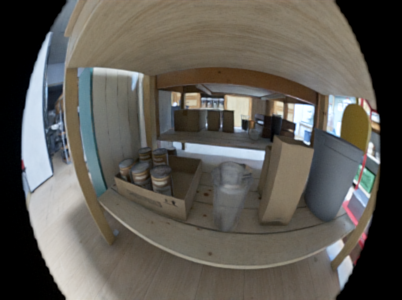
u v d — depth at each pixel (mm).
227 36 243
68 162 894
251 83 611
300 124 1961
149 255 378
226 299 232
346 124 198
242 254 220
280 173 232
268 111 2431
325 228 169
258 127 1038
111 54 225
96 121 409
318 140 251
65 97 143
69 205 392
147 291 233
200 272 341
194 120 1004
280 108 1989
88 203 266
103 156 479
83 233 307
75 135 214
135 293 207
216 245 253
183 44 299
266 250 213
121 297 164
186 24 195
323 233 161
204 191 457
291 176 221
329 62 112
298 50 174
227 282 294
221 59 428
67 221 281
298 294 129
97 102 395
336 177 158
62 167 784
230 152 1496
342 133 239
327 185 195
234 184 494
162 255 393
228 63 467
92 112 373
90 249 261
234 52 341
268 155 365
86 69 303
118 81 515
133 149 747
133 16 122
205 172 592
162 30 205
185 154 1424
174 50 337
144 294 217
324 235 152
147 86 642
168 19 167
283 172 227
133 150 748
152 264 344
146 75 622
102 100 427
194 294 257
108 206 314
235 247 242
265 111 2666
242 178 513
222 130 1058
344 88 132
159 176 324
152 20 157
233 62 444
